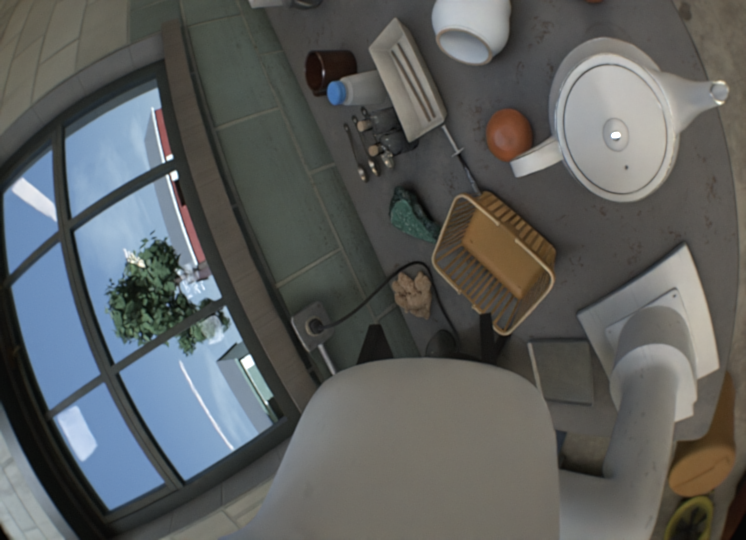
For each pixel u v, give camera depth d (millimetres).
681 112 81
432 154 441
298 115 693
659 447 96
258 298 548
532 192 323
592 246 273
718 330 112
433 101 389
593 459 1007
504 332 361
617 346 243
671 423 105
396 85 414
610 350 273
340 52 455
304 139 692
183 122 503
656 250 193
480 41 222
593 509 103
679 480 257
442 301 575
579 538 94
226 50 603
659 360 157
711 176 102
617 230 236
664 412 115
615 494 98
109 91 487
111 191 496
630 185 123
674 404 116
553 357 377
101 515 268
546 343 382
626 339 216
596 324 287
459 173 413
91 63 366
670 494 432
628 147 111
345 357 656
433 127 374
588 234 273
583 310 304
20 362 230
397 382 54
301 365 569
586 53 143
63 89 328
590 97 122
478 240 432
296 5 436
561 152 166
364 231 741
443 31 229
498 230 391
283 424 652
